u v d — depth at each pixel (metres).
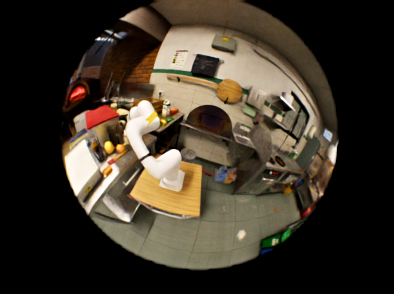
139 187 0.350
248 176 1.046
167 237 0.345
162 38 0.741
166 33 0.698
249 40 0.595
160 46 0.875
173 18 0.368
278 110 1.003
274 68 0.714
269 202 0.914
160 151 0.915
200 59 0.908
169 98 1.308
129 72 1.160
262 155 0.879
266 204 0.885
